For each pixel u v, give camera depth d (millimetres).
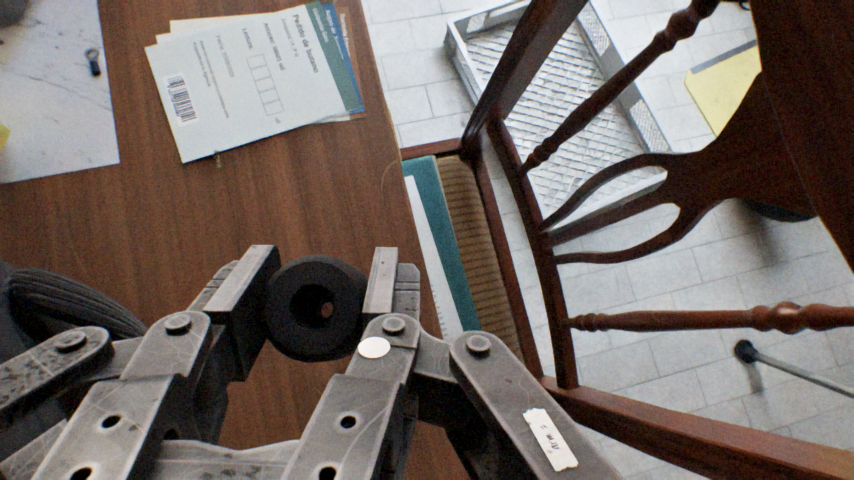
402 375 85
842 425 1154
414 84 1196
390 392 74
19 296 251
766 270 1209
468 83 1199
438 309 632
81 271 327
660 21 1316
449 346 93
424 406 96
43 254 326
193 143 350
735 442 313
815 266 1227
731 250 1209
